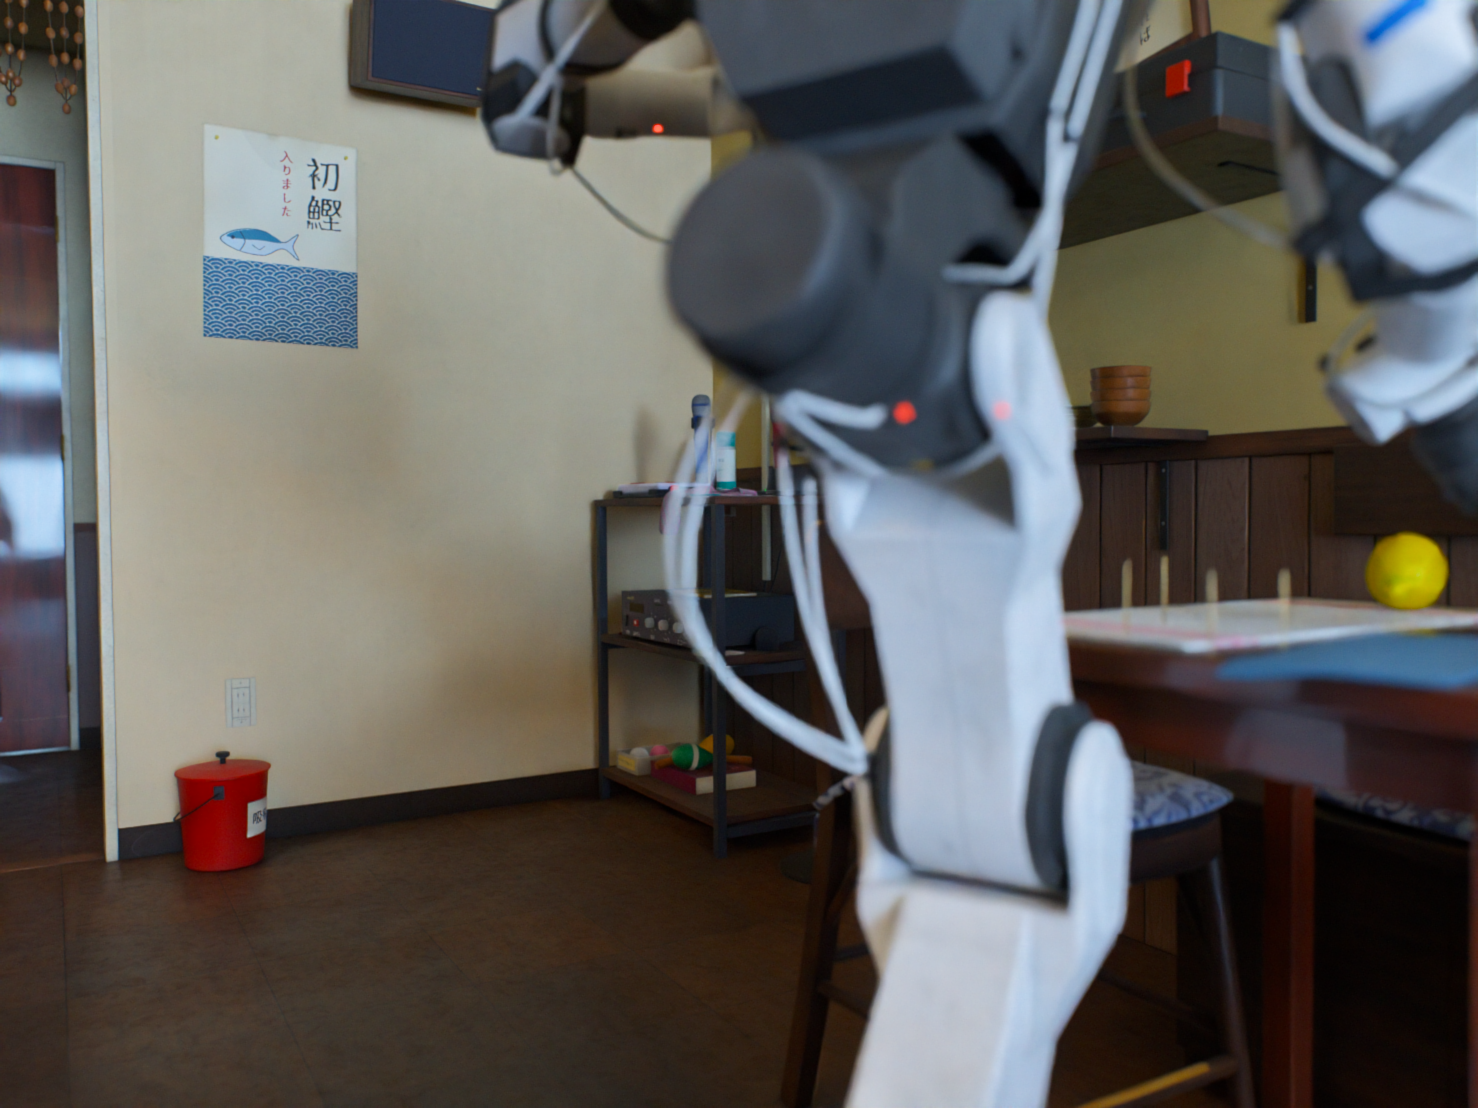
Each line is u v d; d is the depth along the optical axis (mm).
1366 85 669
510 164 3217
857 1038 1806
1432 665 812
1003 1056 818
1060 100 732
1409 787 793
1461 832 1317
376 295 3044
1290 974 1422
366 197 3025
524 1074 1698
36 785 3549
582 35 1045
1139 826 1282
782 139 790
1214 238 2023
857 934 2247
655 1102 1615
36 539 4010
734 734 3491
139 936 2269
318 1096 1640
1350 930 1441
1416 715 752
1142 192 1908
